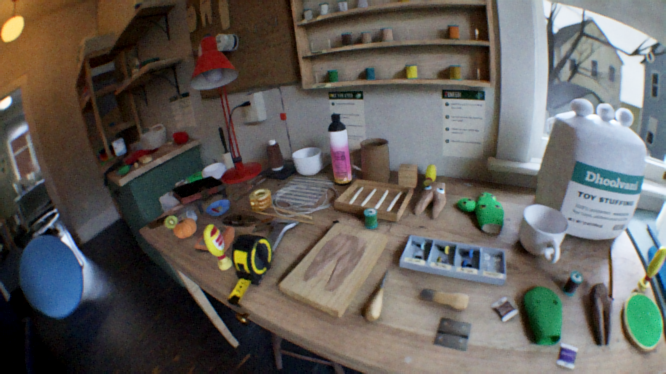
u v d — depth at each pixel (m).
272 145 0.874
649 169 0.357
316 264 0.451
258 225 0.614
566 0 0.323
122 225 2.196
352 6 0.629
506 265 0.391
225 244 0.548
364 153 0.705
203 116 1.200
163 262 1.265
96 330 0.959
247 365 0.927
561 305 0.264
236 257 0.426
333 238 0.514
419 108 0.704
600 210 0.314
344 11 0.602
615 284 0.245
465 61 0.568
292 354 0.837
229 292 0.428
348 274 0.420
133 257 1.679
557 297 0.277
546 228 0.412
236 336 1.074
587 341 0.195
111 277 1.441
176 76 1.169
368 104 0.775
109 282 1.387
